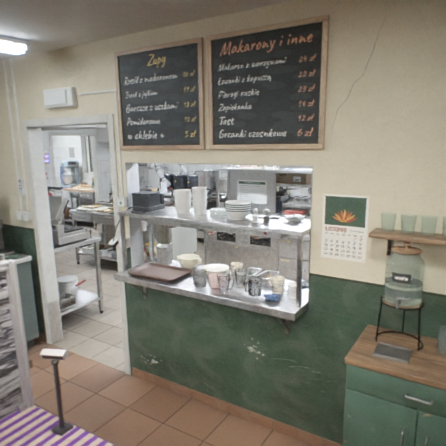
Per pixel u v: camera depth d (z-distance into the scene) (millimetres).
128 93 2868
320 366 2490
